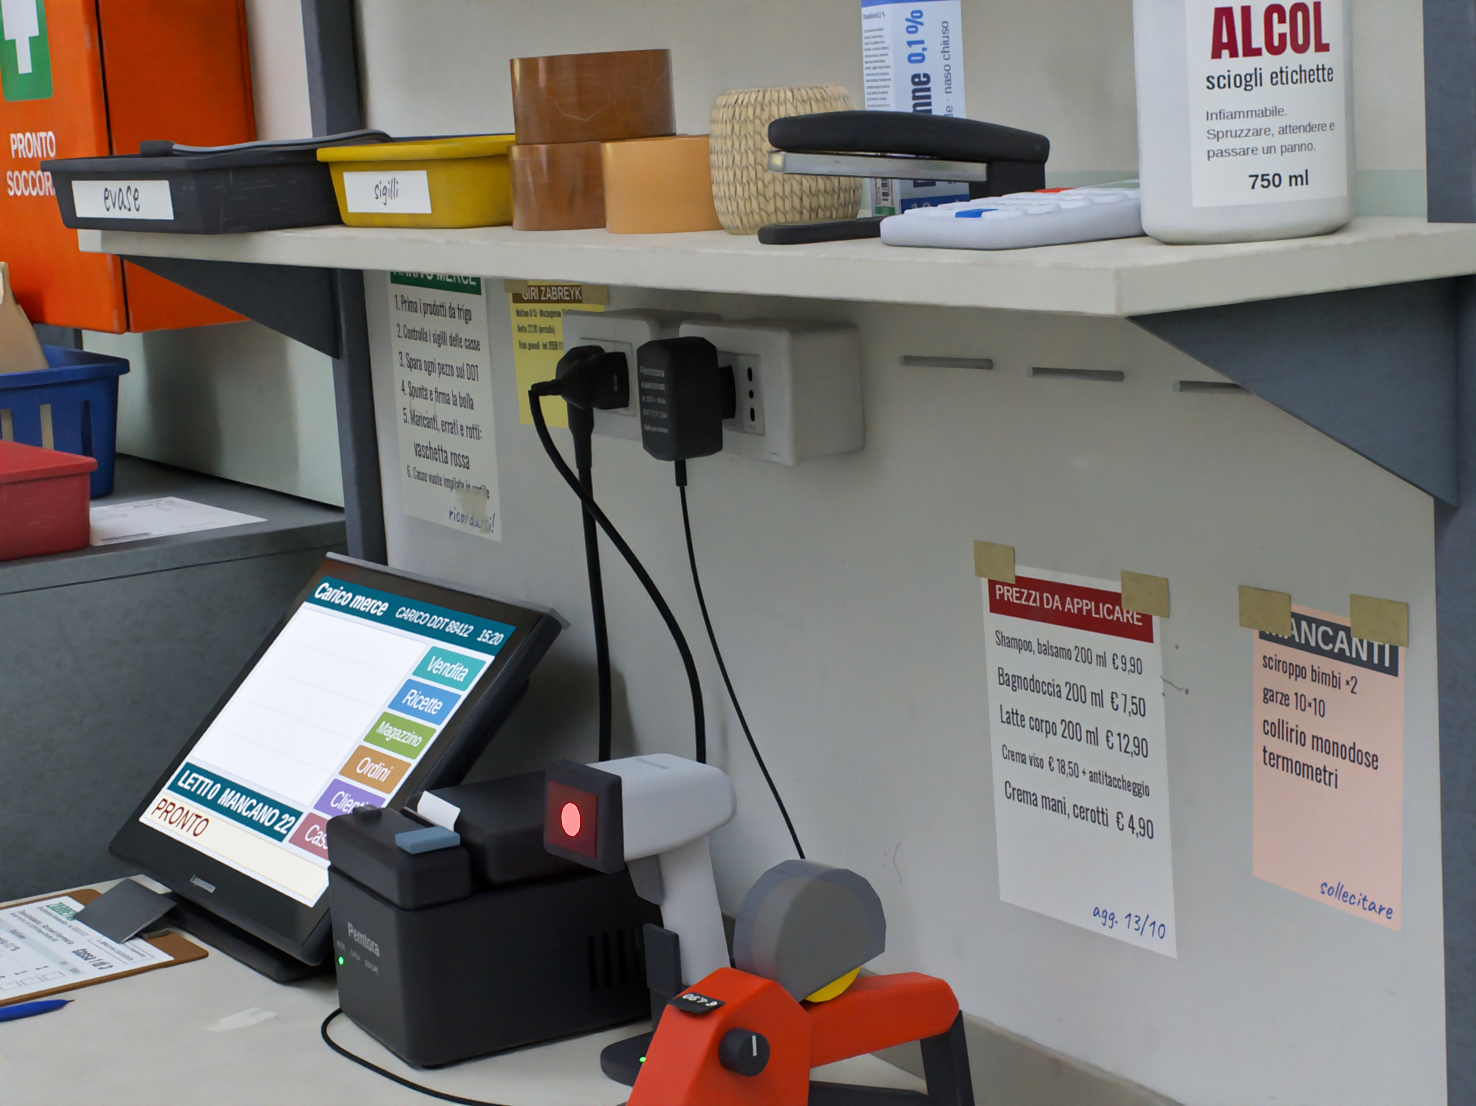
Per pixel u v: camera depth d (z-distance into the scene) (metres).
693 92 1.743
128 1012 1.847
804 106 1.381
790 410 1.573
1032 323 1.454
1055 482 1.456
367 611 2.065
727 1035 1.403
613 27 1.818
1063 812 1.489
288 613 2.154
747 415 1.608
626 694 1.901
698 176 1.463
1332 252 1.107
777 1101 1.434
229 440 2.527
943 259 1.149
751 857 1.785
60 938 2.013
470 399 2.047
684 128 1.759
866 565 1.622
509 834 1.702
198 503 2.436
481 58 1.988
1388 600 1.254
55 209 2.416
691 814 1.616
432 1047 1.690
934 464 1.548
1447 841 1.217
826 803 1.697
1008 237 1.168
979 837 1.561
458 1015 1.695
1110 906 1.465
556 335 1.915
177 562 2.222
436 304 2.074
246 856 1.943
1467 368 1.168
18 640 2.163
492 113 1.985
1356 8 1.242
